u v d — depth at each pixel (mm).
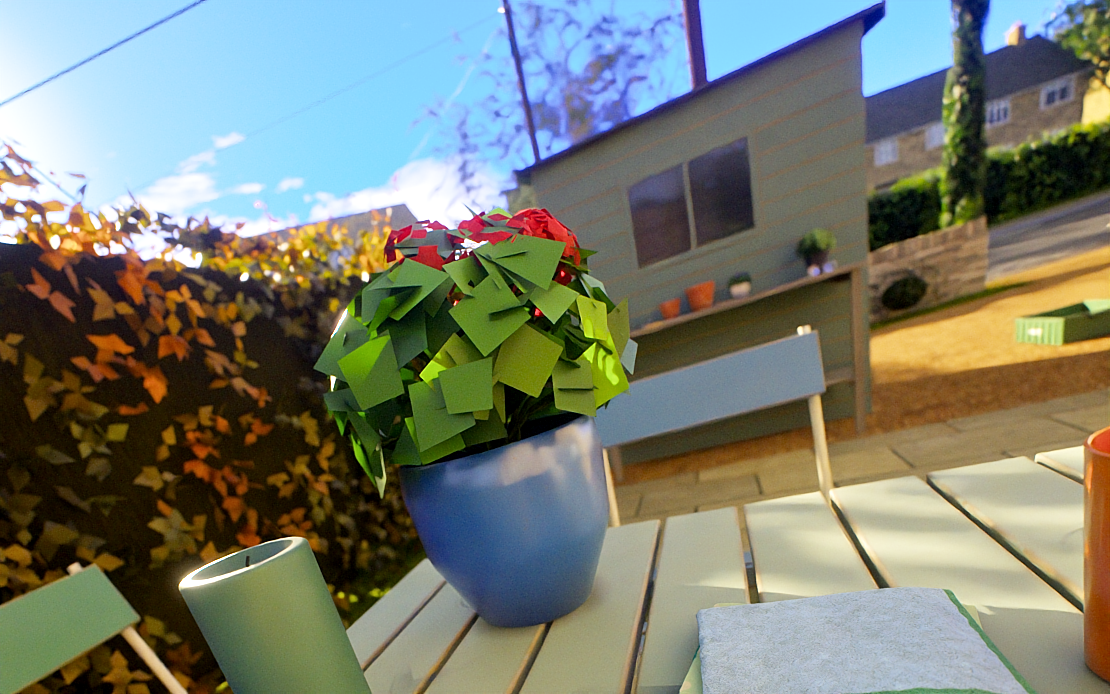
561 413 502
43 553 1595
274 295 2695
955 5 7265
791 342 1025
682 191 4427
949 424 2983
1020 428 2630
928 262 7600
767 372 1043
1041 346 3957
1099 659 255
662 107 3261
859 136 3109
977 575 362
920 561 397
